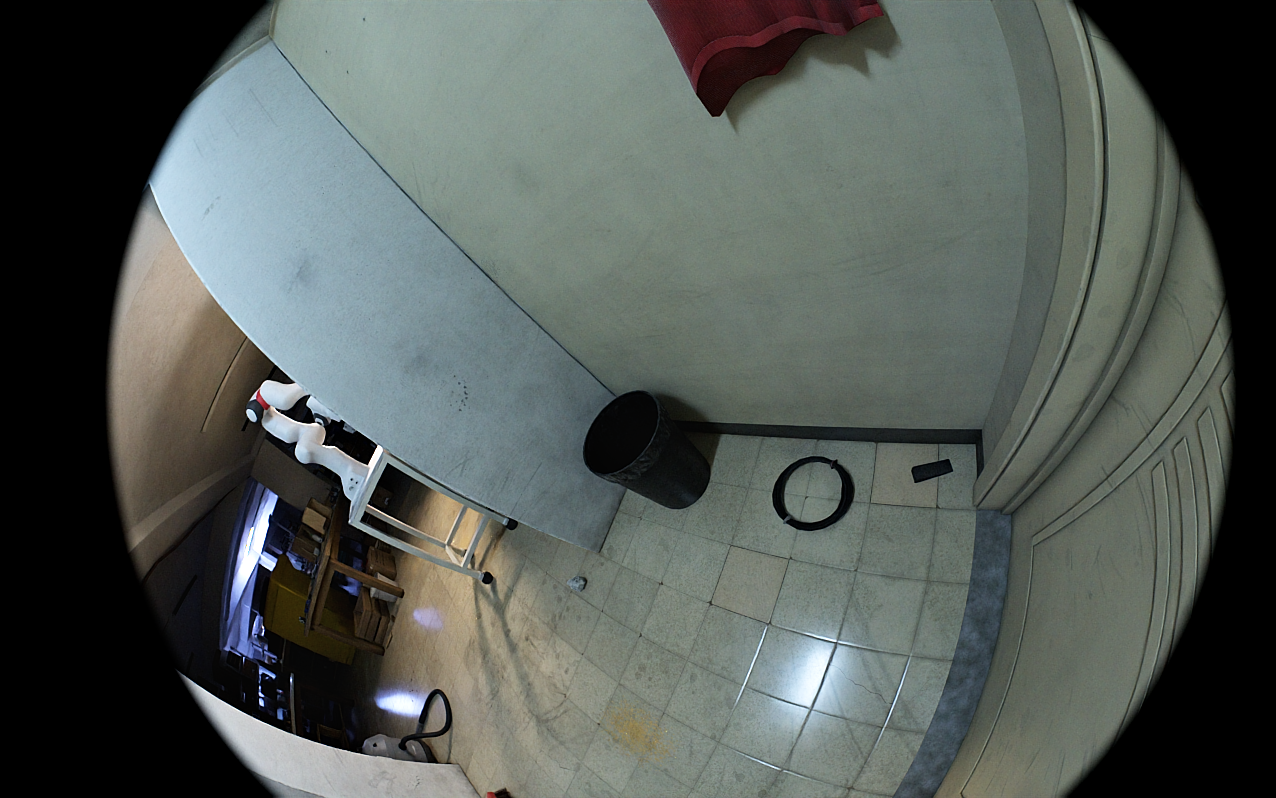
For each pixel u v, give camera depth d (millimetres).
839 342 636
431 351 762
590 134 428
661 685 771
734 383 926
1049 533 303
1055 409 265
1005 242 293
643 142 422
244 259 289
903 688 454
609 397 1282
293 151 315
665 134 400
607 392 1274
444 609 1533
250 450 2026
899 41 165
